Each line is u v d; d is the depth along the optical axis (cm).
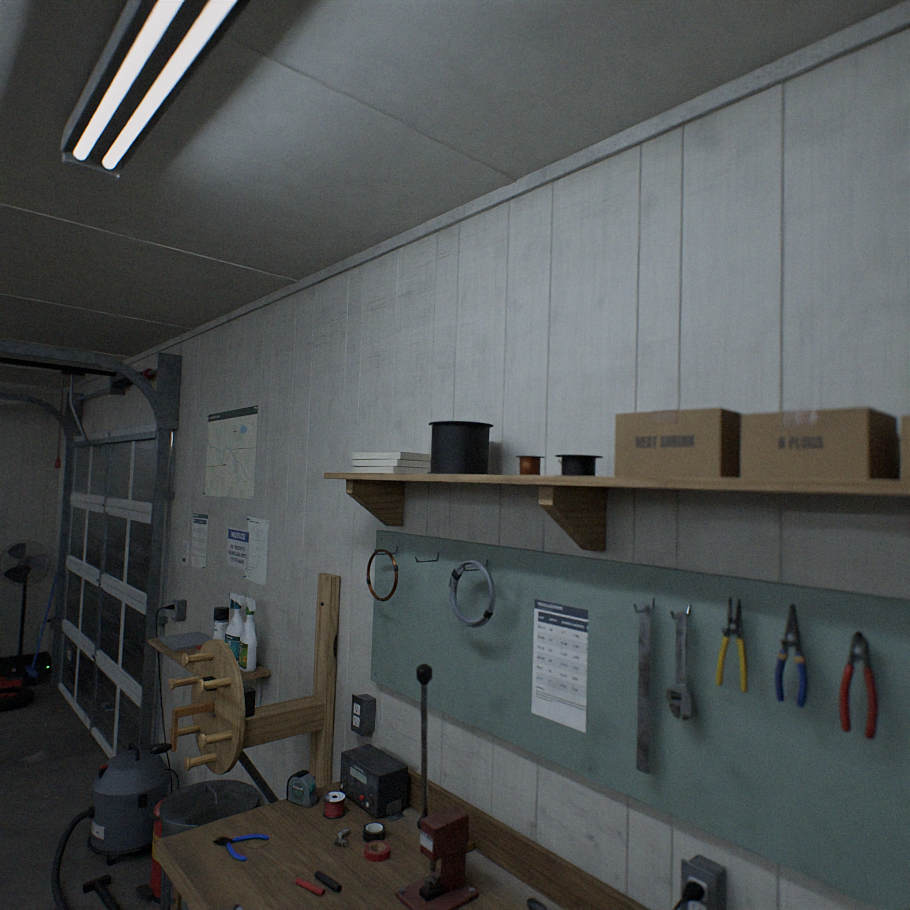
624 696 134.4
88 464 507.6
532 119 141.1
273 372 276.5
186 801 248.6
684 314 131.8
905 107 104.4
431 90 131.9
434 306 194.8
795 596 110.4
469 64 123.4
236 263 242.5
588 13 109.1
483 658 166.5
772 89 121.0
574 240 155.0
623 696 134.6
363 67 125.3
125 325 350.0
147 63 117.9
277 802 184.0
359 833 169.3
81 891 278.8
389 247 211.8
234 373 309.0
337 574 227.2
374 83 130.2
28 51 124.0
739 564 120.2
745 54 117.9
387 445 208.8
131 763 305.6
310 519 244.2
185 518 348.1
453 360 186.4
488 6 108.3
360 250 224.4
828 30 111.1
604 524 142.0
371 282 222.1
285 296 270.1
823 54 112.8
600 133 145.7
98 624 449.5
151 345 401.7
